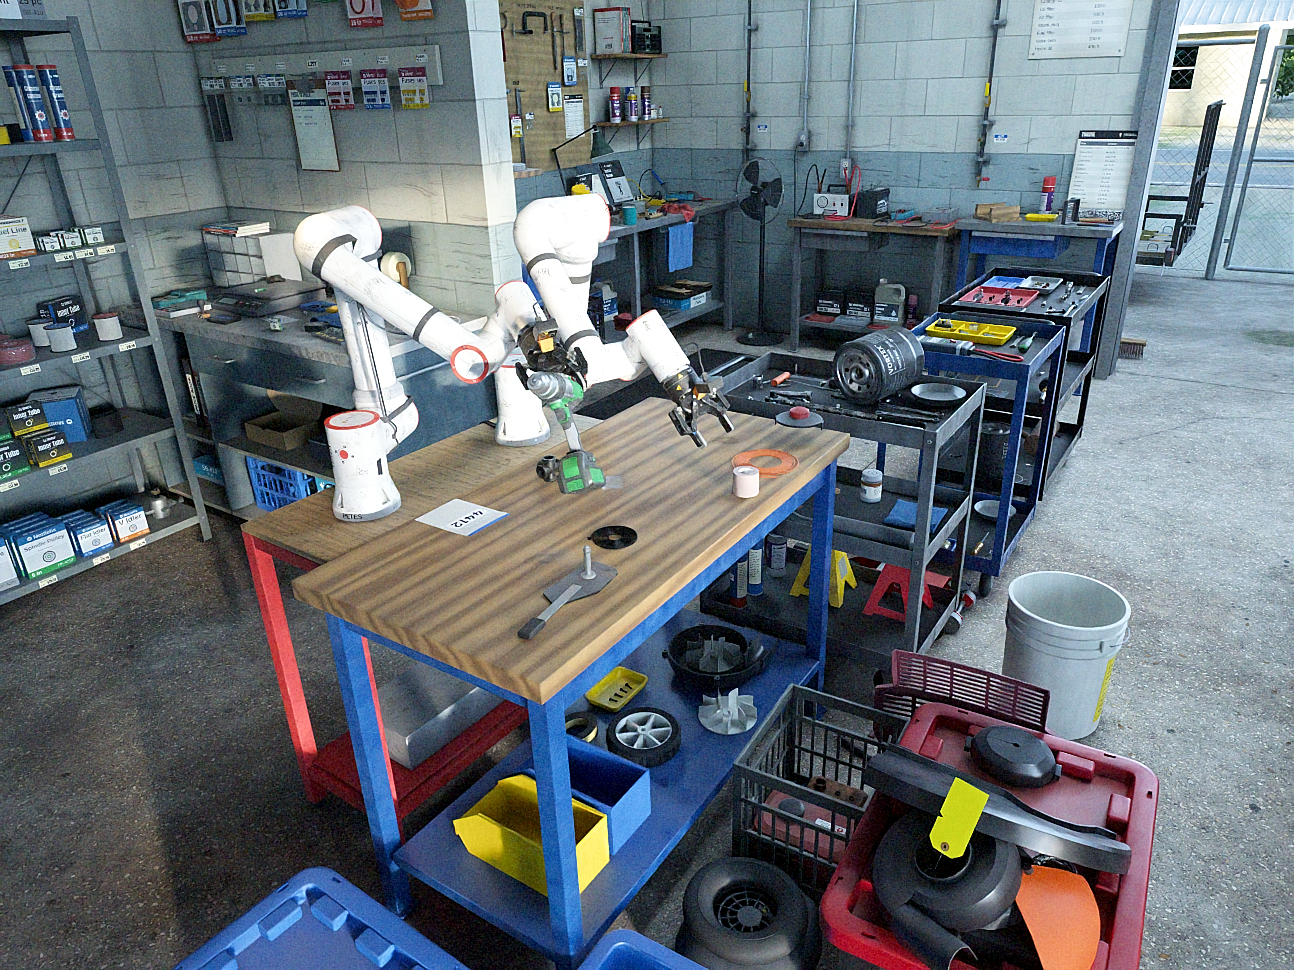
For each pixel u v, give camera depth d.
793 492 2.024
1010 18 4.938
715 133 6.142
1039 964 1.420
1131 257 5.024
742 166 5.855
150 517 3.633
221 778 2.413
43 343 3.231
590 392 5.305
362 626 1.577
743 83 5.906
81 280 3.499
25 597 3.318
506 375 2.297
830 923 1.507
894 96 5.416
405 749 2.180
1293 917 1.926
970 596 3.021
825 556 2.346
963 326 3.265
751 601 2.913
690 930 1.789
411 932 1.633
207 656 2.937
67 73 3.327
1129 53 4.697
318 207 3.600
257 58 3.456
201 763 2.469
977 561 3.038
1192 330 6.148
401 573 1.673
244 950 1.640
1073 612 2.566
